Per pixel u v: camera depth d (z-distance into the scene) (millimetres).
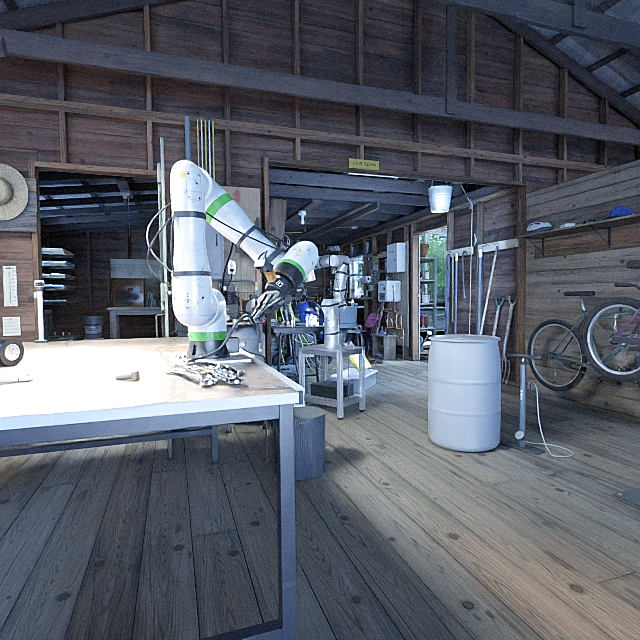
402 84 4291
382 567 1646
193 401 952
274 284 1376
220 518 2029
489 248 5235
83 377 1260
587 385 4081
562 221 4298
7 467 2682
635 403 3659
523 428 2911
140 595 1503
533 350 4683
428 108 3596
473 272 5723
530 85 4786
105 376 1273
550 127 4006
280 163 3870
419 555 1721
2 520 2030
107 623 1373
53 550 1781
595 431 3283
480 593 1496
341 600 1468
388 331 7787
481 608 1424
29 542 1841
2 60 3242
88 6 3320
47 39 2723
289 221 6979
